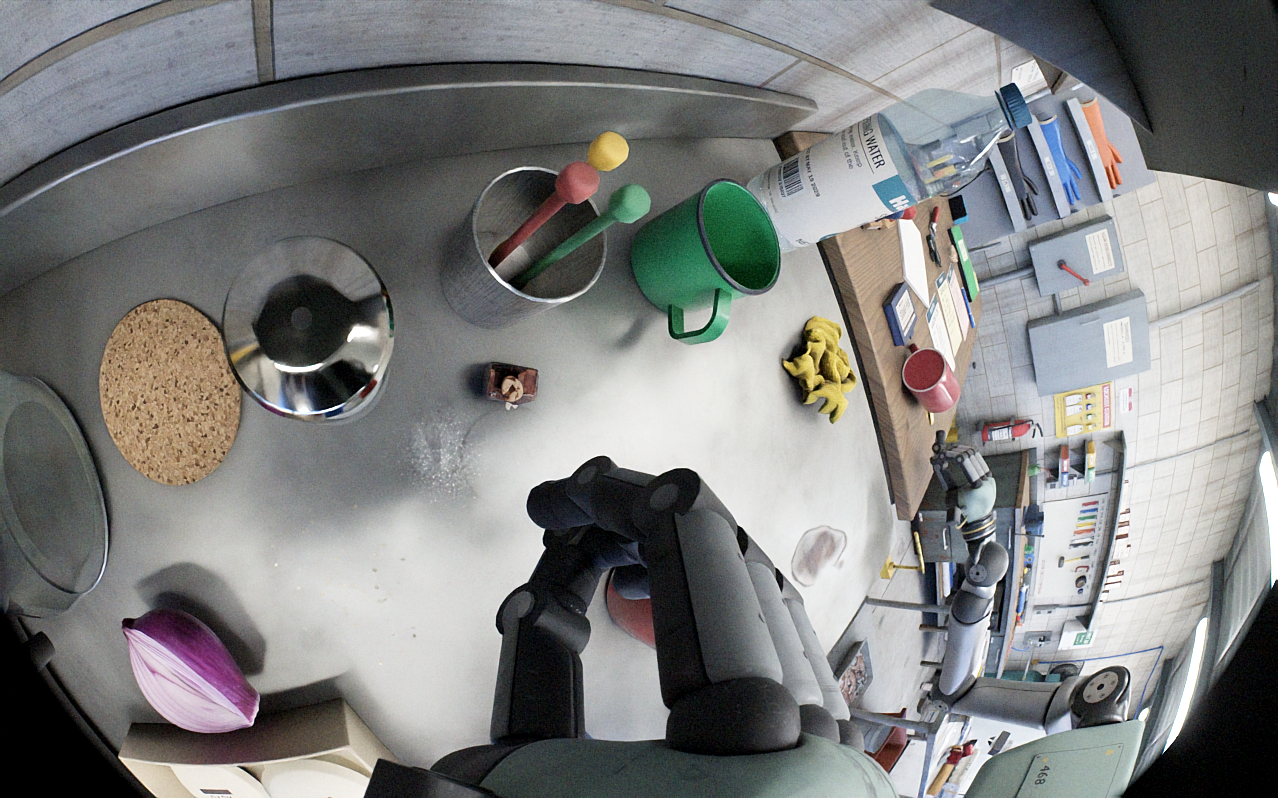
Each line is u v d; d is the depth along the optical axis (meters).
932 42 0.366
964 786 1.178
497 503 0.230
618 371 0.304
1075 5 0.163
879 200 0.339
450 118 0.222
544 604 0.099
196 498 0.127
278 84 0.138
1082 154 0.921
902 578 2.240
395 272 0.230
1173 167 0.126
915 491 0.576
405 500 0.200
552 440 0.262
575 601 0.106
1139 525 1.229
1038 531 1.549
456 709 0.165
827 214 0.377
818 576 0.381
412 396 0.219
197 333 0.147
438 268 0.247
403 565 0.186
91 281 0.105
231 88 0.124
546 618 0.096
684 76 0.311
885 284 0.647
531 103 0.244
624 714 0.221
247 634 0.115
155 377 0.125
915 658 2.282
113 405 0.102
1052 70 0.389
